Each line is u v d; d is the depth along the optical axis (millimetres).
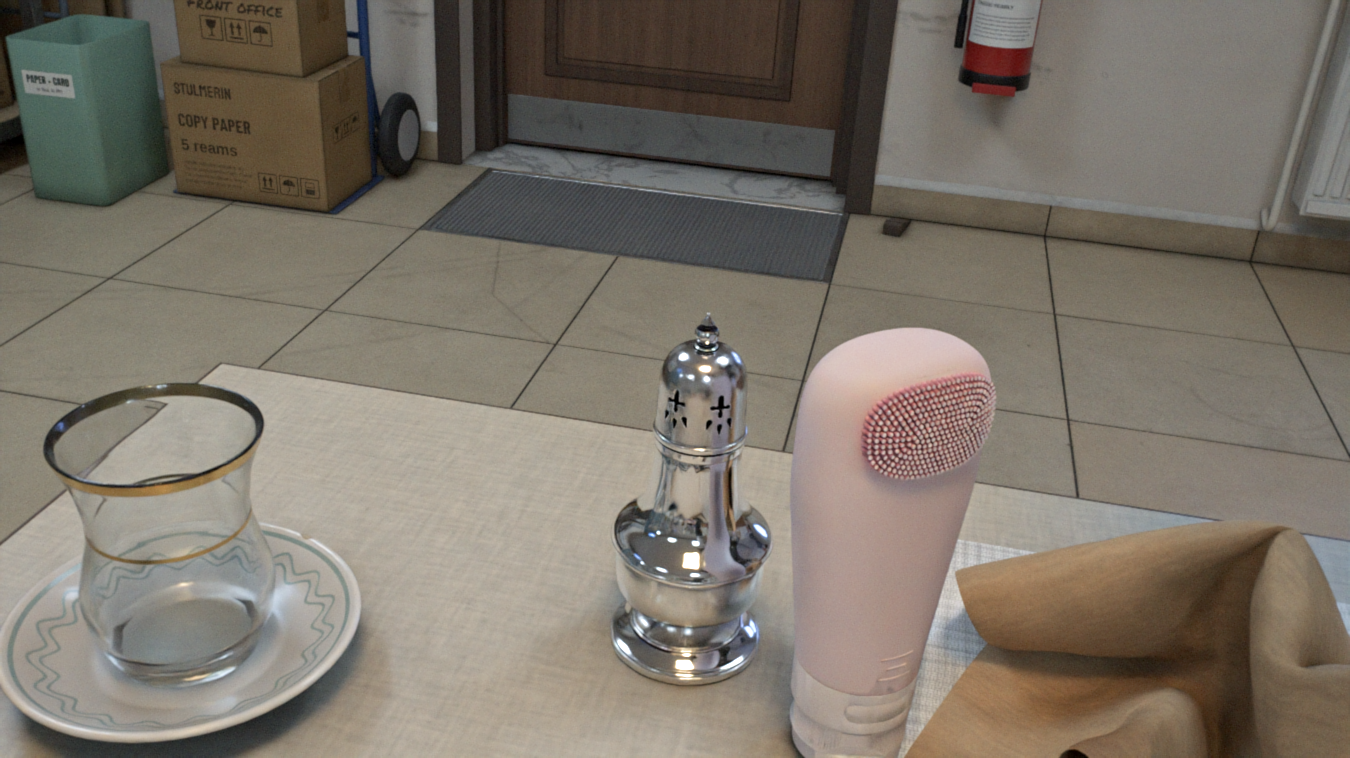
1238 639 408
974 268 2766
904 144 2953
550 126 3334
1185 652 420
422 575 468
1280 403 2263
